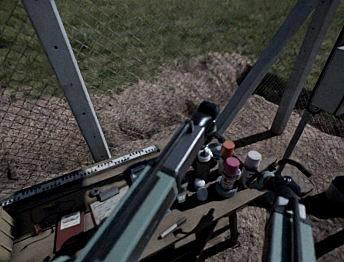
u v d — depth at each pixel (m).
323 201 1.771
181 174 0.505
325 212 1.693
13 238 0.866
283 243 0.418
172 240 0.849
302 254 0.400
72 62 0.995
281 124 2.353
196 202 0.982
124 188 1.059
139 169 1.128
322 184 1.906
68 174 1.159
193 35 6.400
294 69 1.979
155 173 0.435
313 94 1.303
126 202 0.425
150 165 0.479
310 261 0.388
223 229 1.328
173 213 0.943
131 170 1.125
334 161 2.033
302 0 1.492
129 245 0.367
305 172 1.048
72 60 0.990
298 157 2.183
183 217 0.911
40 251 0.840
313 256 0.398
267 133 2.517
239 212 1.728
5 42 6.760
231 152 0.970
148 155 1.248
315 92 1.178
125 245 0.368
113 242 0.371
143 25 7.761
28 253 0.836
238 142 2.414
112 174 1.143
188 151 0.505
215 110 0.613
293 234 0.412
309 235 0.440
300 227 0.457
